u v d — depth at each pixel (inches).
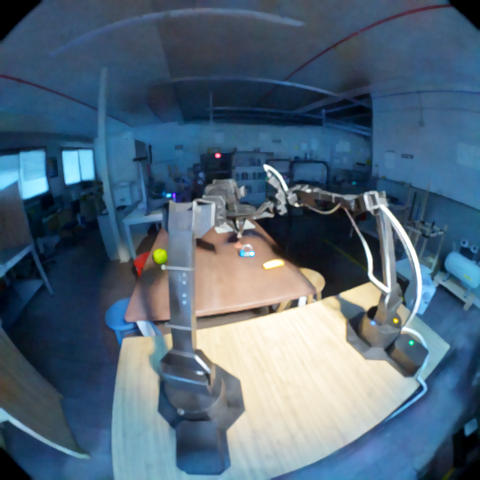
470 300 44.21
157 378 15.44
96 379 35.34
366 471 13.52
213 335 21.43
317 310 24.58
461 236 55.97
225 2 28.86
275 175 176.93
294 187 28.51
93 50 35.09
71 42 18.59
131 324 37.04
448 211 62.71
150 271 36.92
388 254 16.33
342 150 180.09
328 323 22.18
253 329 22.27
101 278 83.10
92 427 21.60
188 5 27.87
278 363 17.63
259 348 19.61
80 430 19.06
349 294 26.95
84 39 21.09
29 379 15.69
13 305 40.29
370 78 76.30
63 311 57.27
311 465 19.26
